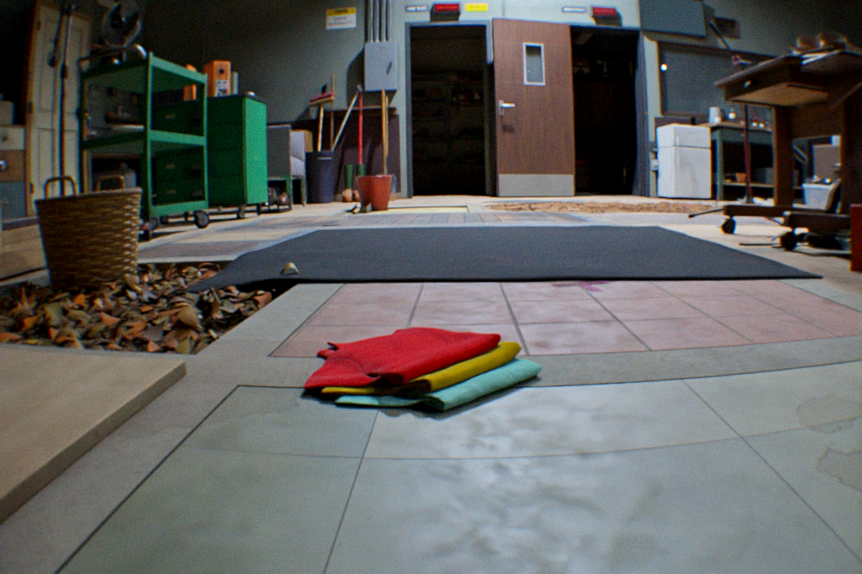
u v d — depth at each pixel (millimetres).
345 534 309
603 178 8904
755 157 6210
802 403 450
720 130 5620
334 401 518
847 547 235
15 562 223
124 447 398
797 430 398
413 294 1023
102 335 794
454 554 290
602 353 650
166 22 6058
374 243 1819
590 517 319
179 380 566
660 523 303
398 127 6269
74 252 1225
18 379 480
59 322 865
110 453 384
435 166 9434
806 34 5884
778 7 5841
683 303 892
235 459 397
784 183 2021
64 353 585
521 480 372
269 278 1175
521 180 6144
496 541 301
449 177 9440
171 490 342
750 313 803
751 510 299
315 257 1500
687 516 306
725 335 694
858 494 285
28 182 3650
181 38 6098
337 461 403
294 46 6119
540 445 424
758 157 6209
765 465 352
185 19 6054
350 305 941
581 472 377
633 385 540
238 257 1555
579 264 1265
